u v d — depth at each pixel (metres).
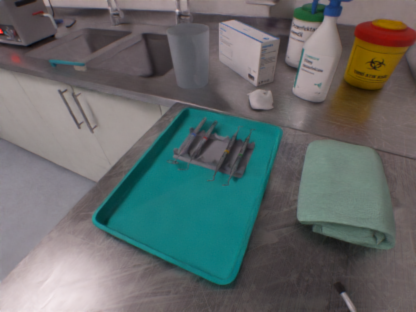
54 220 1.399
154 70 1.197
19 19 0.958
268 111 0.560
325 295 0.279
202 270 0.308
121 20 1.204
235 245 0.331
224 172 0.426
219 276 0.302
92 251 0.336
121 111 0.813
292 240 0.332
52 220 1.399
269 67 0.622
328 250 0.318
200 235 0.344
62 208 1.460
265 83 0.654
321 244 0.325
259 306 0.276
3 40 1.070
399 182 0.392
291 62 0.718
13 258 1.234
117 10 1.172
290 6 0.847
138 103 0.741
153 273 0.310
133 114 0.794
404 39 0.496
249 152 0.459
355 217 0.304
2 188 1.604
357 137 0.479
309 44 0.506
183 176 0.427
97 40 1.236
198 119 0.548
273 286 0.291
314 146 0.417
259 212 0.368
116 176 0.439
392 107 0.549
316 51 0.499
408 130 0.487
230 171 0.427
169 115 0.570
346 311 0.265
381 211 0.300
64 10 1.329
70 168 1.532
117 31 1.129
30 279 0.310
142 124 0.810
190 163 0.450
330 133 0.493
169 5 1.054
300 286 0.288
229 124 0.526
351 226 0.314
